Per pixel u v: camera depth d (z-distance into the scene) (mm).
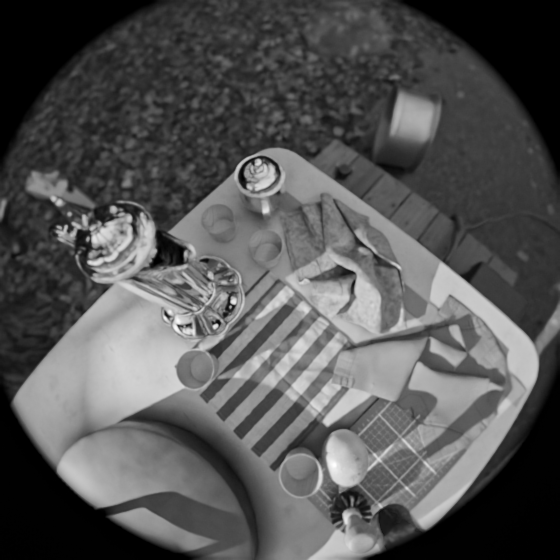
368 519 326
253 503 373
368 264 419
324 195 484
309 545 348
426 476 368
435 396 400
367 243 441
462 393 399
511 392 398
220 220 511
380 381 407
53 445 401
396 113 1325
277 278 477
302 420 407
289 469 379
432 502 357
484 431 385
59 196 1443
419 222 1078
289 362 434
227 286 447
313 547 346
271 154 561
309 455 349
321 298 455
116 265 210
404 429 393
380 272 442
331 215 471
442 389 395
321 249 477
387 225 501
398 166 1622
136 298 479
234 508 326
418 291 462
